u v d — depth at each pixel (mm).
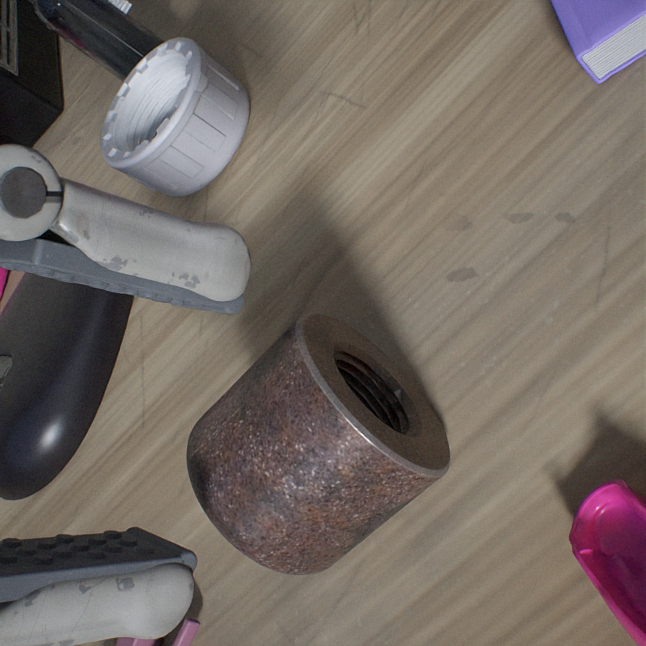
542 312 170
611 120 178
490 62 208
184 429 230
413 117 219
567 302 168
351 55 247
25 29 384
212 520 158
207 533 208
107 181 317
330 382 149
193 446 162
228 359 230
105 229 120
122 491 237
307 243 227
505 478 161
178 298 133
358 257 212
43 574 119
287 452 149
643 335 155
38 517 259
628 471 147
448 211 198
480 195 193
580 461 153
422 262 197
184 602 137
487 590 155
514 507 158
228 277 135
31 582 118
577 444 155
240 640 188
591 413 155
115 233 121
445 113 212
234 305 139
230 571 199
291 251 230
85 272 119
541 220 180
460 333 182
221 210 260
